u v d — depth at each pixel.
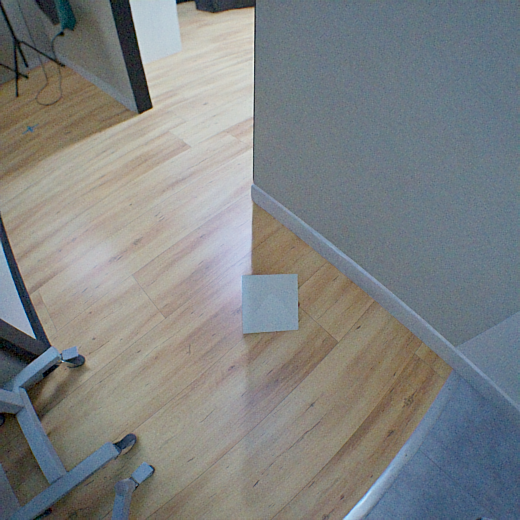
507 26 0.256
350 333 0.800
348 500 0.565
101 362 0.745
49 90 1.688
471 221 0.482
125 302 0.846
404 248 0.662
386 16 0.372
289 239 0.972
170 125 1.337
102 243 0.961
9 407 0.509
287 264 0.921
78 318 0.813
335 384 0.725
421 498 0.551
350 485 0.585
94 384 0.711
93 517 0.525
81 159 1.217
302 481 0.596
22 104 1.610
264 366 0.753
